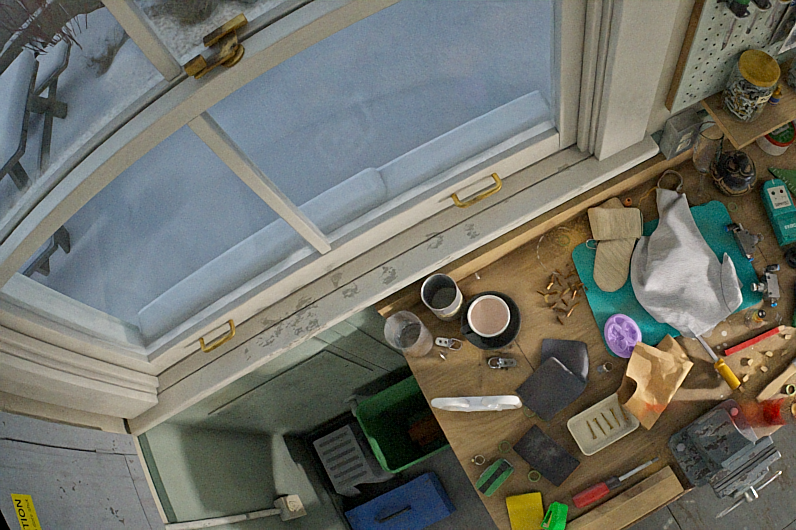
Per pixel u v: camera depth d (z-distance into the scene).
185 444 1.045
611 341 1.096
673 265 1.111
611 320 1.112
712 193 1.216
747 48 0.872
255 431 1.434
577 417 1.054
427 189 0.914
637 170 1.160
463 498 1.826
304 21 0.467
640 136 0.992
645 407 1.016
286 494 1.416
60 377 0.574
